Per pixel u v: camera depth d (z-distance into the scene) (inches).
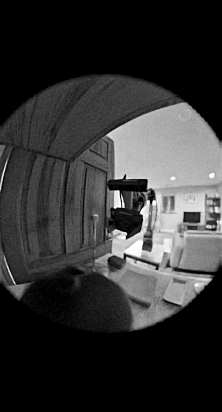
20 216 10.27
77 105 2.94
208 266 18.16
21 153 9.23
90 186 22.13
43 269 11.56
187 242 33.48
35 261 10.79
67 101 2.48
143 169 84.86
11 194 8.80
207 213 79.47
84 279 2.90
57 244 15.03
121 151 58.21
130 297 6.09
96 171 23.76
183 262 31.93
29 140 4.92
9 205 8.53
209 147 22.67
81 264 18.74
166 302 4.08
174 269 37.88
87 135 6.04
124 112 3.56
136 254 22.38
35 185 12.26
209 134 14.80
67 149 7.85
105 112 3.68
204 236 26.30
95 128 5.24
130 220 8.53
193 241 30.67
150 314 3.24
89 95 2.31
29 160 10.97
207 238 24.19
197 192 95.91
